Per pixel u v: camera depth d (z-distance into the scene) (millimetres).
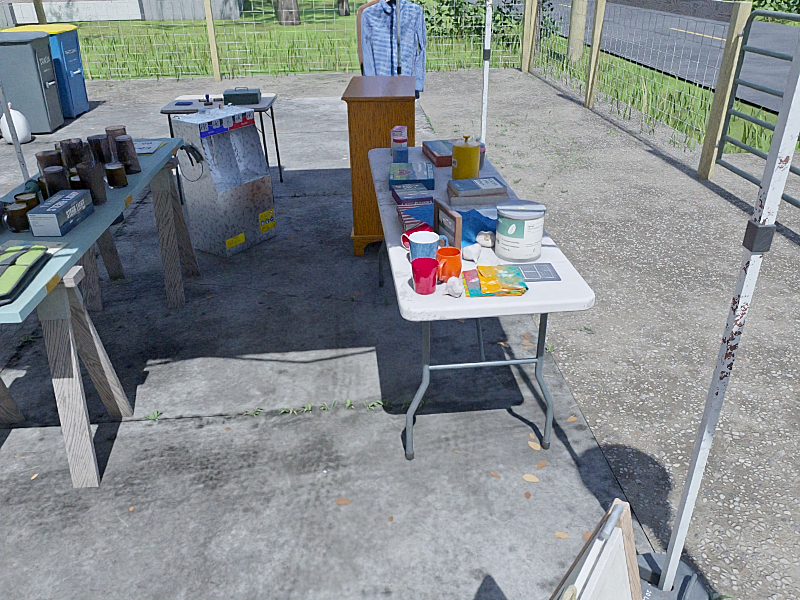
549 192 5046
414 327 3248
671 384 2783
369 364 2961
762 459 2364
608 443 2457
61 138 6905
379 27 4812
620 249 4054
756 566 1955
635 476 2296
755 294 3487
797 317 3266
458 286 1915
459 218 2103
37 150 6480
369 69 4922
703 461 1605
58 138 6908
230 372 2925
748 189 5018
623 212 4628
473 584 1916
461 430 2537
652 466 2342
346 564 1988
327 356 3027
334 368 2938
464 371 2896
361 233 3969
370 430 2548
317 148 6340
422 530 2099
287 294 3594
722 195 4898
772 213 1292
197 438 2525
